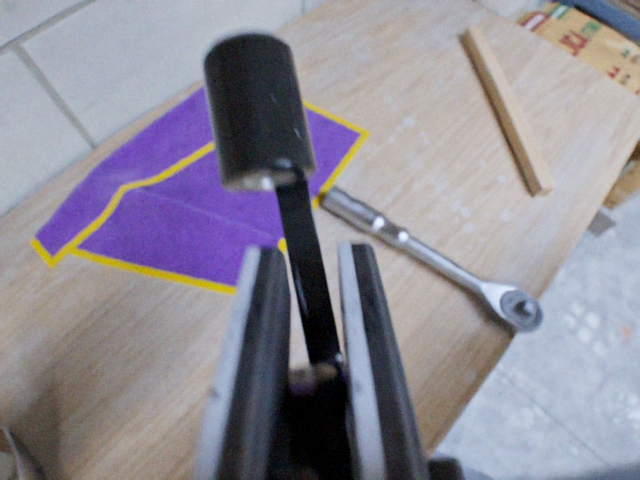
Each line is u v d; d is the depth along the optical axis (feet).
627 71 3.713
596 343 3.926
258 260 0.288
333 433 0.265
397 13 1.948
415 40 1.850
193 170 1.468
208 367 1.158
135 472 1.022
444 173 1.491
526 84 1.733
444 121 1.612
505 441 3.506
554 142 1.579
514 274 1.308
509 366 3.821
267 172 0.291
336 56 1.782
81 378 1.131
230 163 0.285
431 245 1.352
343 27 1.883
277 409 0.215
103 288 1.261
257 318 0.234
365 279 0.261
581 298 4.152
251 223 1.370
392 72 1.740
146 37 1.443
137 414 1.091
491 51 1.726
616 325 4.014
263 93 0.283
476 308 1.253
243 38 0.285
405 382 0.194
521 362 3.839
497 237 1.371
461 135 1.580
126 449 1.048
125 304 1.239
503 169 1.507
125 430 1.071
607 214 4.199
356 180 1.468
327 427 0.265
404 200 1.433
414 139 1.564
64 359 1.154
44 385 1.117
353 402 0.189
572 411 3.621
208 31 1.647
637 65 4.349
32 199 1.412
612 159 1.549
